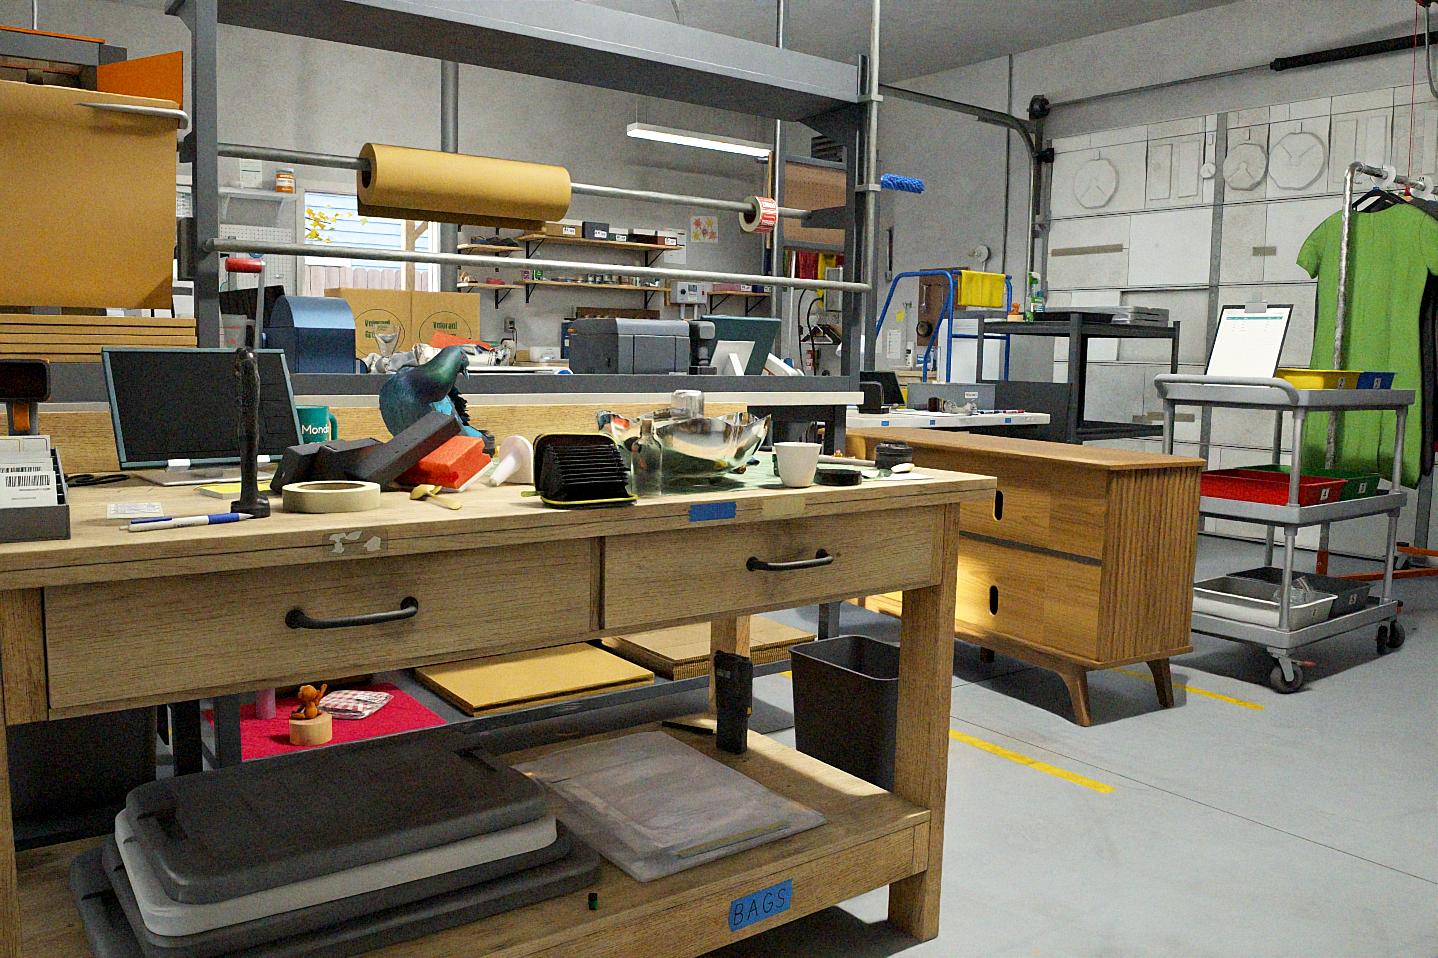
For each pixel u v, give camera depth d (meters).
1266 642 3.310
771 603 1.574
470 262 2.131
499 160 2.367
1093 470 2.951
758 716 3.051
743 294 9.184
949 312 5.734
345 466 1.456
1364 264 4.110
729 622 2.270
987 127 7.587
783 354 9.449
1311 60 5.690
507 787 1.577
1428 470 4.087
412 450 1.463
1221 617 3.585
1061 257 7.101
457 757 1.695
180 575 1.101
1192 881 2.096
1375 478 3.672
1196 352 6.426
